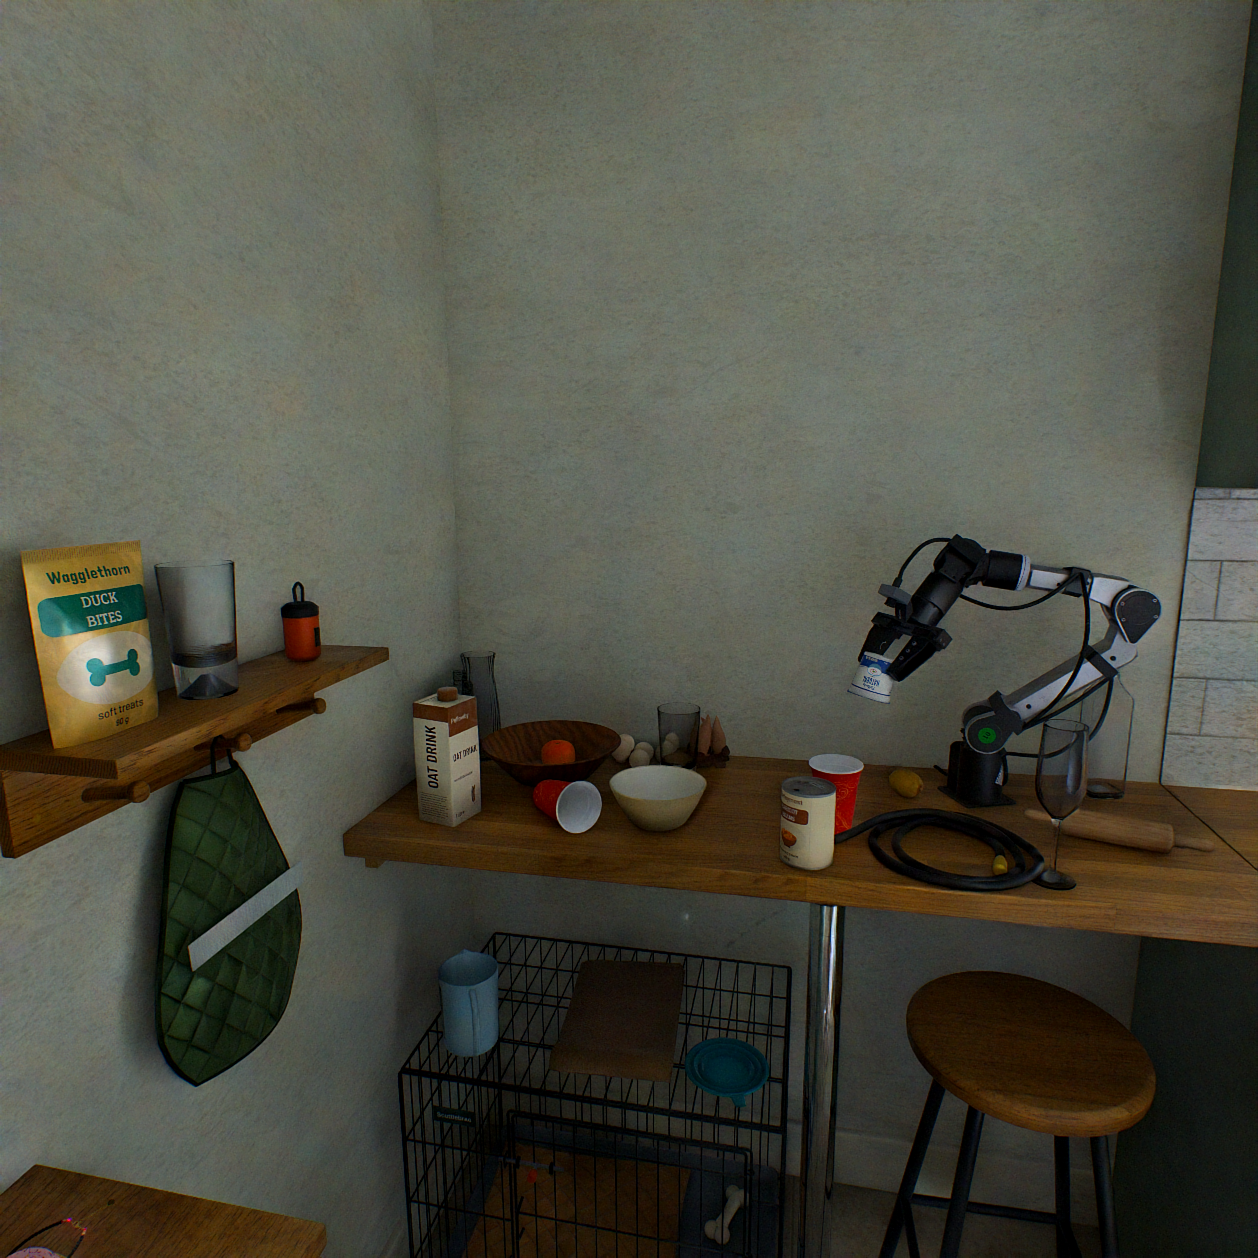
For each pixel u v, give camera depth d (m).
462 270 1.547
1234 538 1.346
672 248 1.459
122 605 0.760
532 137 1.475
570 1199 1.619
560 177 1.478
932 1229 1.606
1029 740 1.482
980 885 1.070
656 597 1.582
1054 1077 1.093
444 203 1.531
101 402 0.816
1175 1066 1.349
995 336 1.375
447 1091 1.694
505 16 1.448
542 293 1.522
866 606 1.501
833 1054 1.189
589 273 1.498
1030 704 1.305
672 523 1.549
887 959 1.616
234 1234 0.675
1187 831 1.248
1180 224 1.290
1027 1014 1.221
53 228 0.758
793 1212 1.645
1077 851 1.186
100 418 0.815
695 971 1.711
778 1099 1.724
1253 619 1.362
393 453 1.390
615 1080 1.801
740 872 1.136
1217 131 1.258
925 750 1.525
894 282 1.393
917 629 1.268
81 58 0.781
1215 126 1.258
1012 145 1.319
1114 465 1.372
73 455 0.787
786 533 1.507
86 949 0.819
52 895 0.780
